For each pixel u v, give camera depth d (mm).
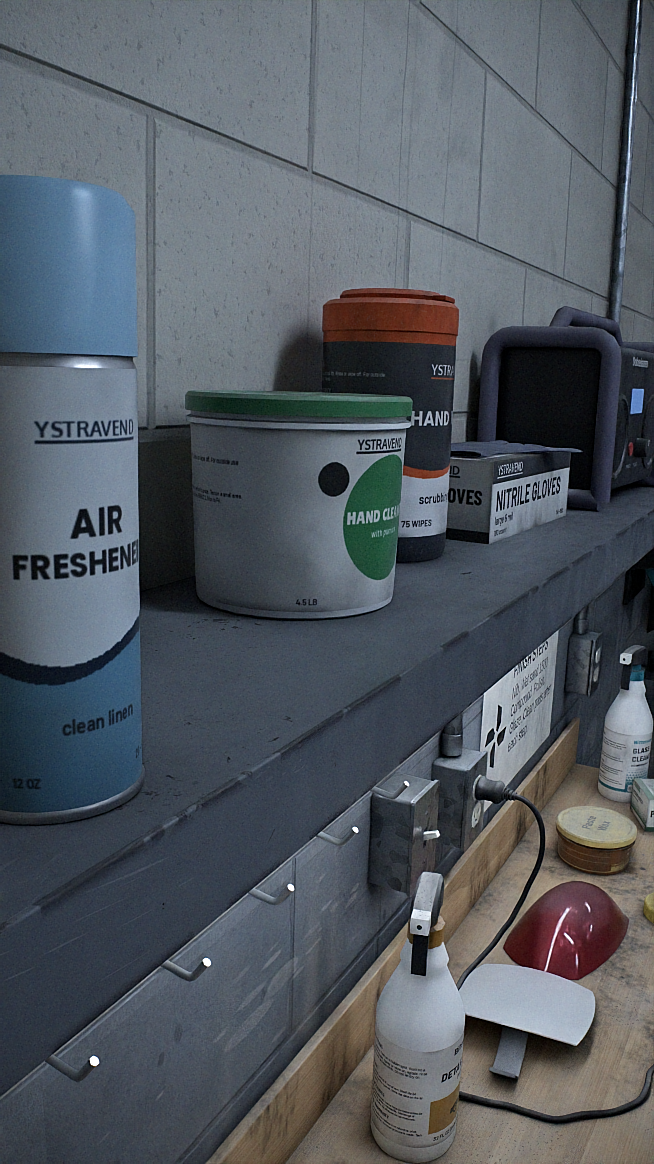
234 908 786
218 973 776
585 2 1383
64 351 268
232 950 792
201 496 568
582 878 1447
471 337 1117
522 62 1162
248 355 701
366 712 382
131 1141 691
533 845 1550
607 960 1237
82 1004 242
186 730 379
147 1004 689
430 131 940
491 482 825
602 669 2145
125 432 291
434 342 706
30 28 479
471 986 1126
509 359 1113
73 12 503
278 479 533
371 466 548
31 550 276
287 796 330
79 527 281
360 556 558
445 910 1242
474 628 494
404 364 699
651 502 1183
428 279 982
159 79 573
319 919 941
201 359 650
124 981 258
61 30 498
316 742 345
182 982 728
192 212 620
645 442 1212
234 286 674
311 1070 918
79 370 272
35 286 261
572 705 1899
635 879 1447
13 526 274
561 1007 1086
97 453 281
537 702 1618
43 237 259
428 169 947
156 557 634
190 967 736
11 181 256
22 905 250
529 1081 1012
